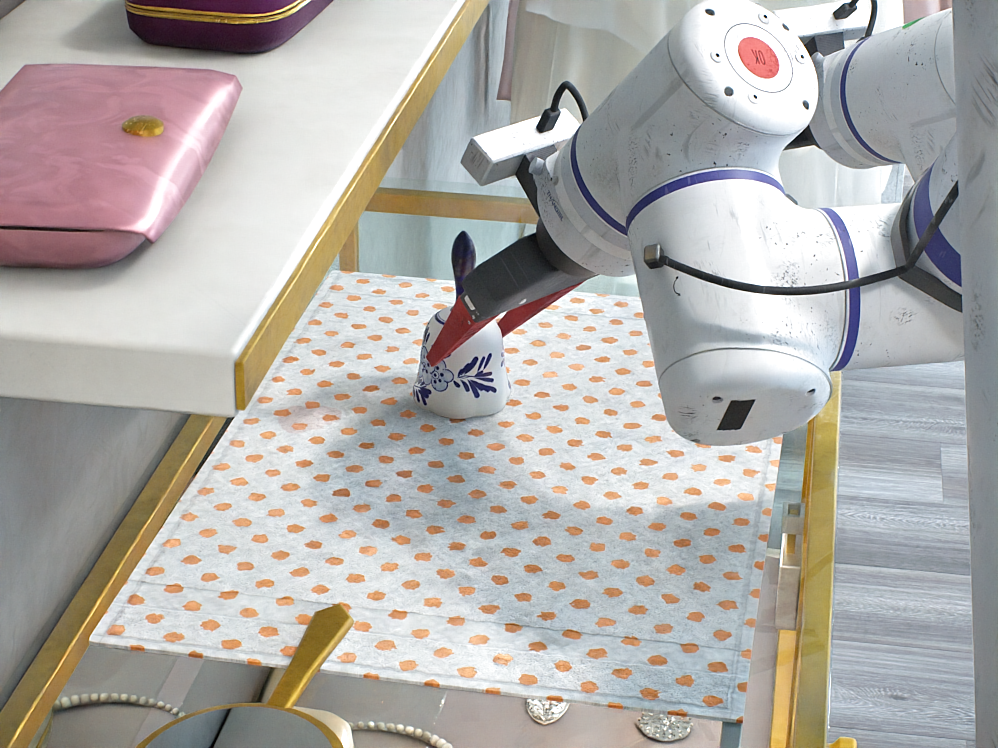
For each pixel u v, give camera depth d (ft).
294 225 2.988
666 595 4.515
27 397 2.686
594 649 4.323
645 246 4.242
